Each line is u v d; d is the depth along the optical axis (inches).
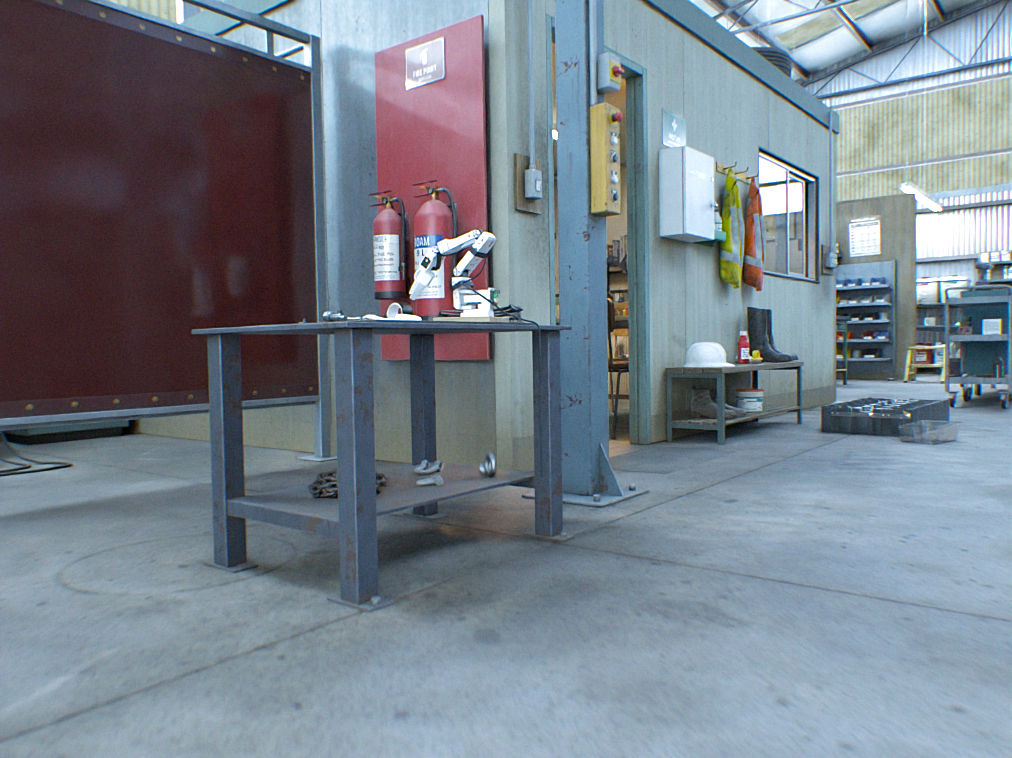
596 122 108.44
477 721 45.78
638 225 168.98
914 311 420.12
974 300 244.64
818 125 261.49
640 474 131.64
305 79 152.42
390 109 143.40
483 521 98.23
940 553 79.96
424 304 128.93
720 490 116.14
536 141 137.13
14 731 45.53
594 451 111.24
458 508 106.42
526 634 59.47
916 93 513.94
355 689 50.37
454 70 133.46
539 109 137.74
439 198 136.78
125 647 58.23
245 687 50.95
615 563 78.35
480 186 130.93
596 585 71.29
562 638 58.53
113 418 124.98
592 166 109.12
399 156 142.45
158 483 130.93
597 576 74.05
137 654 56.84
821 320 266.12
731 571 74.93
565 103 110.76
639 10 165.44
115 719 46.81
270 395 146.88
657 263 172.87
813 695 48.40
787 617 62.16
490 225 133.48
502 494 115.95
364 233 153.14
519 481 87.45
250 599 68.98
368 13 149.96
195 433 194.15
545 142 139.25
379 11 148.08
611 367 183.48
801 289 249.47
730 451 156.19
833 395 277.62
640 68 166.02
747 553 81.22
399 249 137.54
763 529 91.51
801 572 74.21
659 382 174.16
